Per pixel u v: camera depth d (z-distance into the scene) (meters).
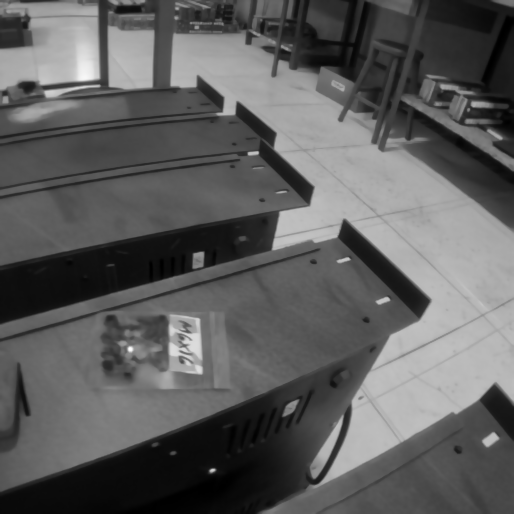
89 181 0.470
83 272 0.402
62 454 0.236
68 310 0.320
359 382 0.404
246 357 0.318
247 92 2.202
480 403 0.310
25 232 0.387
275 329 0.343
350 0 2.526
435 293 1.152
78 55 2.463
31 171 0.472
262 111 2.006
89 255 0.393
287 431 0.390
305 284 0.390
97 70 2.240
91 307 0.327
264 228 0.487
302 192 0.501
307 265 0.411
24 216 0.405
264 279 0.387
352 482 0.248
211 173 0.519
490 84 1.919
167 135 0.586
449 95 1.627
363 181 1.596
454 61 2.070
